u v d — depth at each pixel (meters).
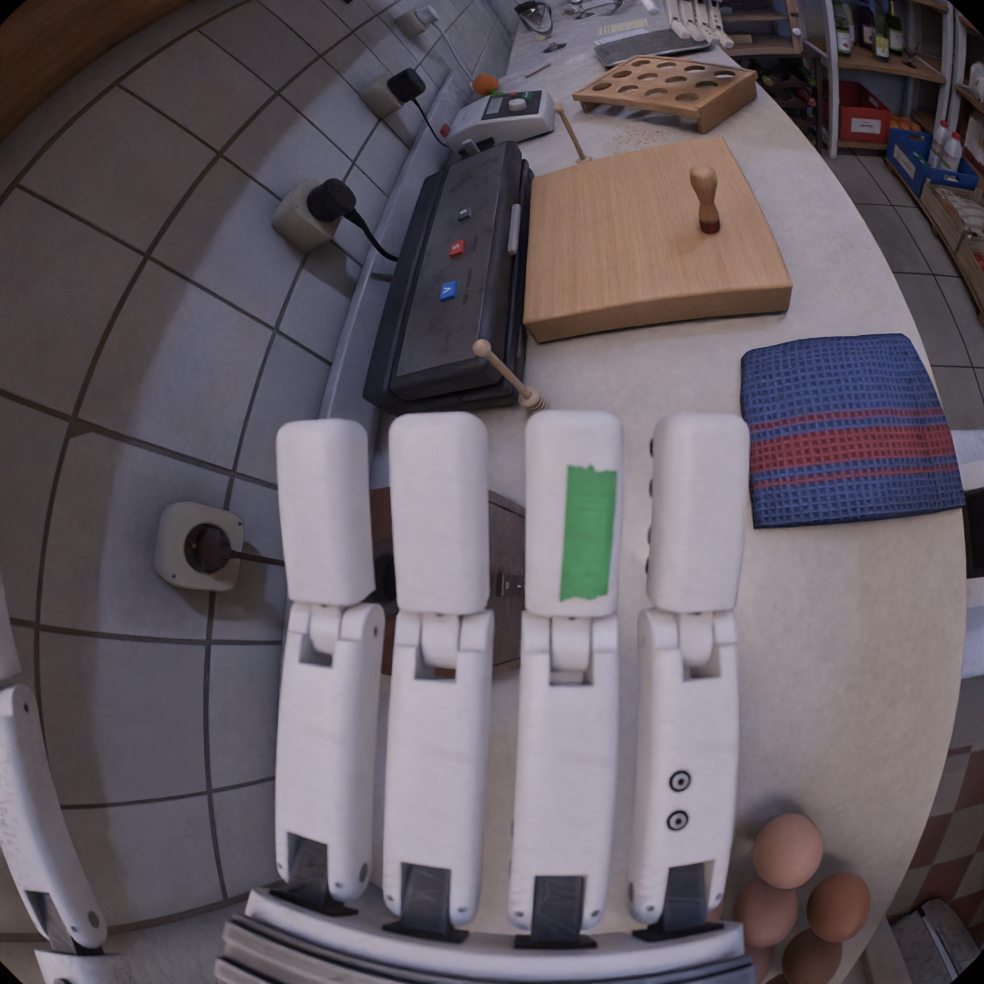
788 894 0.112
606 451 0.051
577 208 0.341
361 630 0.060
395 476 0.056
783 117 0.274
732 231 0.254
